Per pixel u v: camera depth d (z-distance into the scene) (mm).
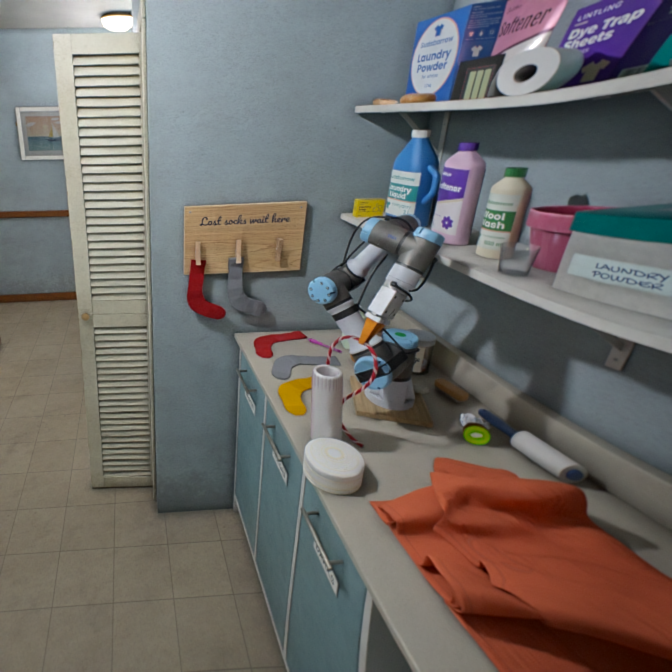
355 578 915
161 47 1394
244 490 1825
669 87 822
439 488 930
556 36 1120
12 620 1625
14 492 2182
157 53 1399
